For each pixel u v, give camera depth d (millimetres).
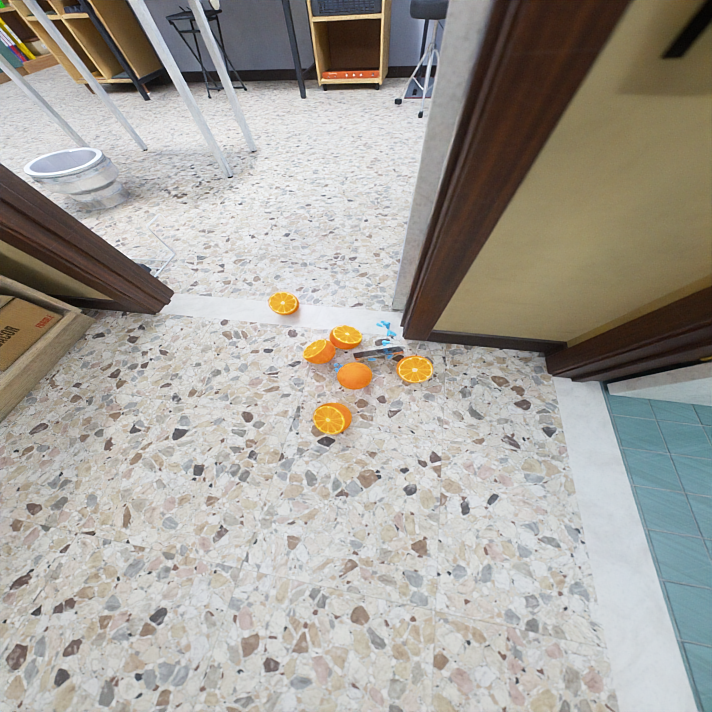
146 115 1947
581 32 178
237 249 1033
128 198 1292
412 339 758
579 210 314
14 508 576
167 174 1412
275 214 1154
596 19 172
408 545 509
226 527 539
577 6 168
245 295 895
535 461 578
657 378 540
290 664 433
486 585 473
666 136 234
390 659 430
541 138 240
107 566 514
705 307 368
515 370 697
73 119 1977
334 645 442
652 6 170
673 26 177
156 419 671
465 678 416
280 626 457
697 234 323
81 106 2144
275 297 781
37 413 696
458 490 555
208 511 556
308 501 557
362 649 438
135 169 1463
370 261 958
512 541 505
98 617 474
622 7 166
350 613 462
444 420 635
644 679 407
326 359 677
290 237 1058
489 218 330
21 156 1640
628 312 500
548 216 327
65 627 469
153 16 2015
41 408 703
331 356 684
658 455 573
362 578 486
